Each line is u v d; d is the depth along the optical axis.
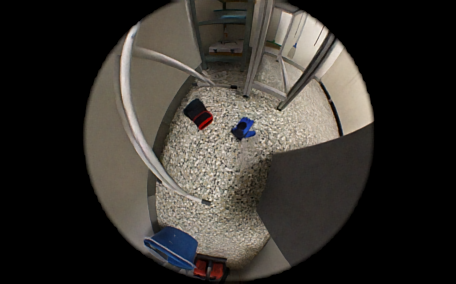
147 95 0.240
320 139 0.446
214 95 0.533
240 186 0.376
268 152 0.425
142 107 0.234
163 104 0.372
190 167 0.400
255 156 0.420
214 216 0.319
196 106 0.444
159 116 0.366
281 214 0.155
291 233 0.069
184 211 0.317
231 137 0.449
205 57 0.529
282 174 0.263
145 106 0.250
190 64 0.454
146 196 0.248
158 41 0.113
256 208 0.320
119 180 0.101
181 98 0.520
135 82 0.145
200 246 0.210
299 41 0.342
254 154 0.423
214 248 0.211
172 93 0.416
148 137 0.310
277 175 0.294
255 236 0.257
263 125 0.472
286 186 0.211
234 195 0.361
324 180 0.083
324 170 0.094
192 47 0.358
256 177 0.388
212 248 0.210
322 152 0.116
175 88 0.425
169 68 0.297
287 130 0.463
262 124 0.472
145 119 0.271
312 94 0.611
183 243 0.150
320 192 0.078
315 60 0.104
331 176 0.068
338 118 0.475
